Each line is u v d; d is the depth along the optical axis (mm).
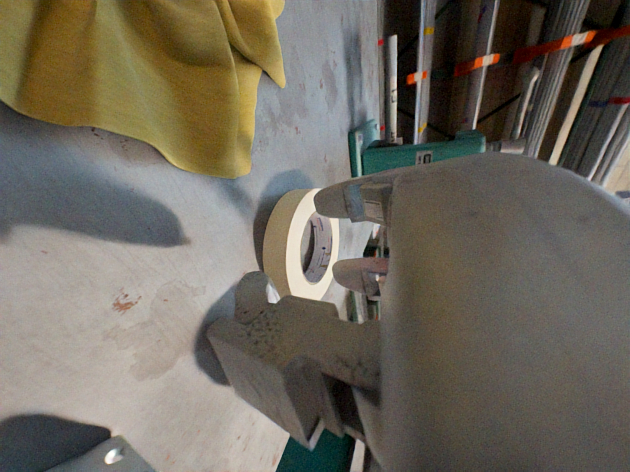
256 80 142
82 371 86
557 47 1215
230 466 165
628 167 1857
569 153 1767
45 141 74
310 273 249
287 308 65
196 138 117
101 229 88
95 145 85
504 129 2055
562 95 1794
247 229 163
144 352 106
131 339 100
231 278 153
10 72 62
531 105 1599
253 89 141
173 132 109
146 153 101
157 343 111
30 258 72
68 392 83
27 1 65
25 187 71
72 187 80
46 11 70
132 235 98
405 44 2023
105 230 89
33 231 73
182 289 121
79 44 73
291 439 665
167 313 114
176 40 95
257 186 170
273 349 51
